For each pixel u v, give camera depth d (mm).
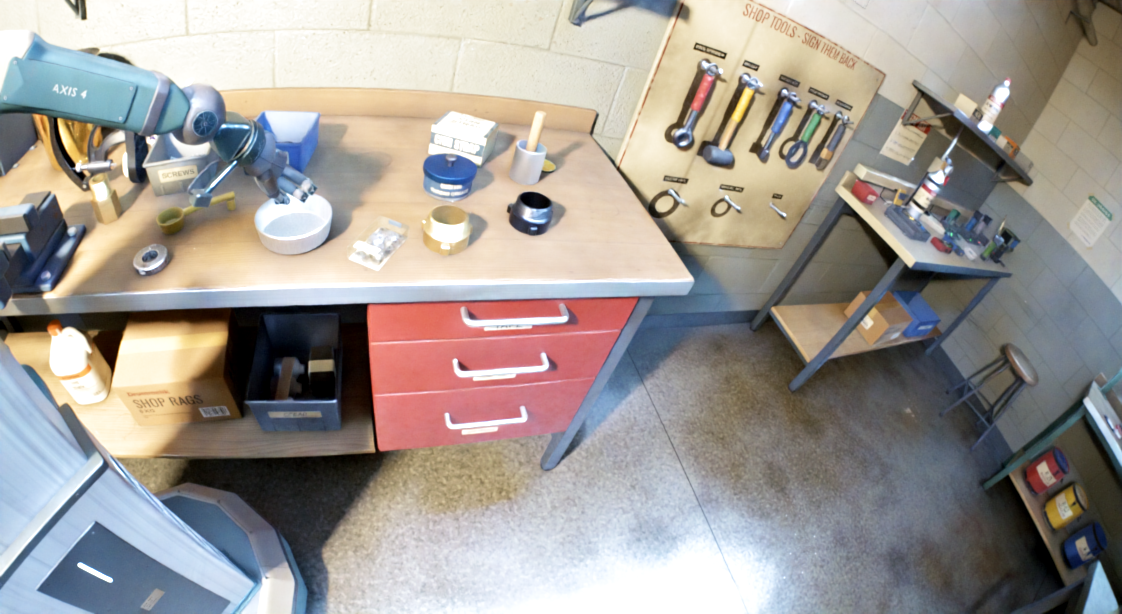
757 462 1714
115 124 305
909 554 1514
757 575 1355
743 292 2121
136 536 396
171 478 1042
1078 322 1694
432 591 1104
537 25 989
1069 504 1426
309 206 700
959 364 2551
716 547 1409
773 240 1852
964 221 2347
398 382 886
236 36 761
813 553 1455
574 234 864
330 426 1141
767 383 2059
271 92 876
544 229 832
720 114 1304
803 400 2042
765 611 1258
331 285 624
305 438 1117
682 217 1596
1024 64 1429
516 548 1264
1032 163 1770
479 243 772
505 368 900
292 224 678
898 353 2617
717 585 1306
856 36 1195
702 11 1031
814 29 1153
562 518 1371
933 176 1651
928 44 1262
